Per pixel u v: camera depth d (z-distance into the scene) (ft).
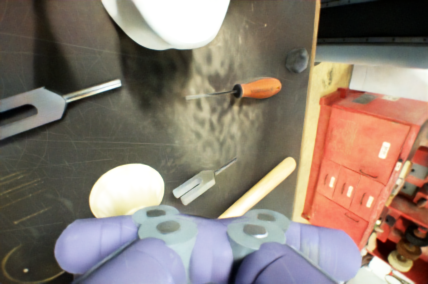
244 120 0.919
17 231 0.569
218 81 0.762
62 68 0.491
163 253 0.177
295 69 0.914
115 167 0.668
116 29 0.523
